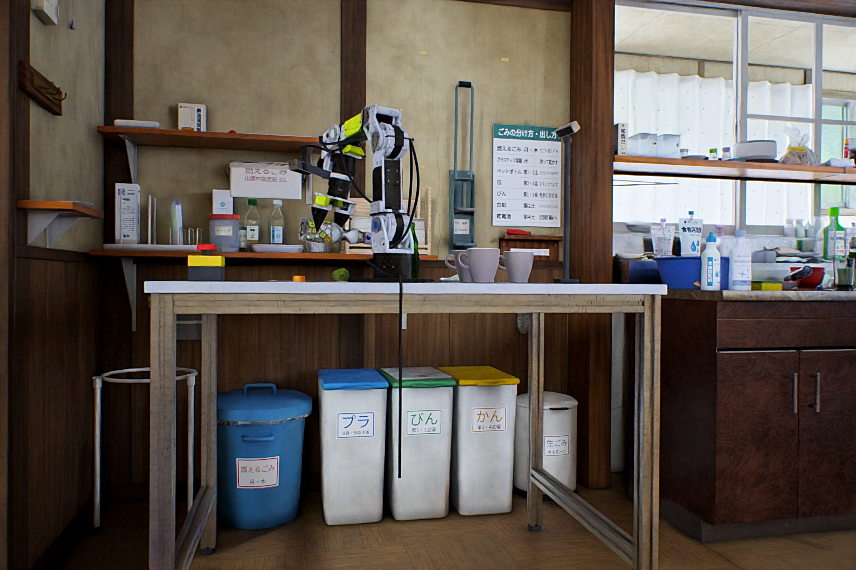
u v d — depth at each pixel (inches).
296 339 107.71
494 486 97.80
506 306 59.17
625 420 120.54
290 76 107.15
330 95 108.56
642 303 62.19
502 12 114.83
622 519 96.28
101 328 100.23
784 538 89.63
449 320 113.26
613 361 119.93
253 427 90.40
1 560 65.87
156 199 102.91
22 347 69.22
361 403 93.10
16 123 67.31
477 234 114.19
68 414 84.96
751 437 86.48
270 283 54.71
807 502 88.42
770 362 87.00
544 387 117.09
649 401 62.08
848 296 88.08
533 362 91.09
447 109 112.85
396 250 59.52
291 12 107.10
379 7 110.19
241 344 105.85
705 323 87.47
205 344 82.54
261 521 91.52
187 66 103.73
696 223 119.81
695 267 95.82
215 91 104.67
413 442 94.92
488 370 106.25
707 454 86.90
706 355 87.22
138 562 80.56
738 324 85.92
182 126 101.63
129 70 101.72
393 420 94.89
